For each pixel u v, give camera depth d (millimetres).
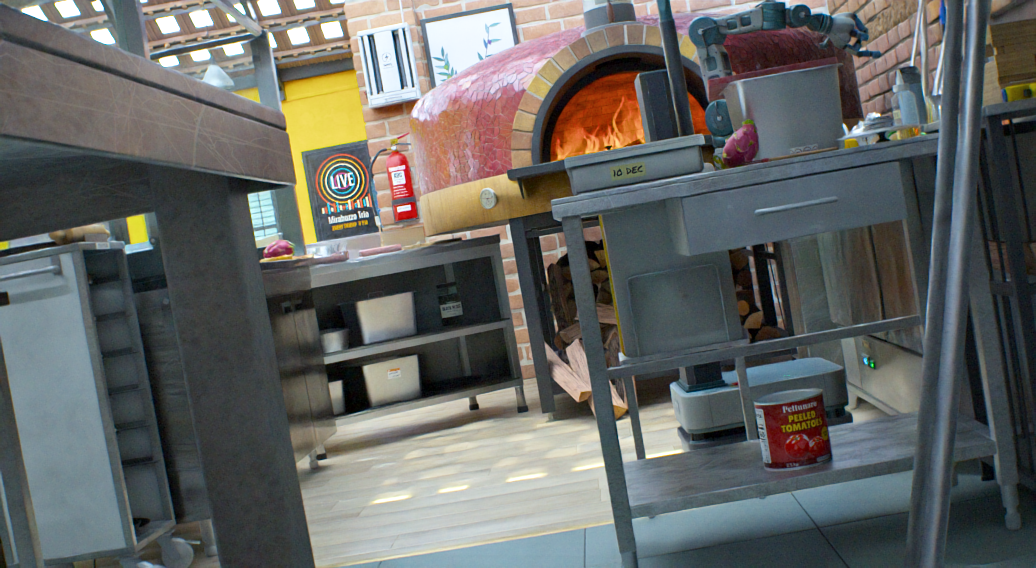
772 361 6905
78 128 418
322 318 6816
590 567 3313
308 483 5527
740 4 8082
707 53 4146
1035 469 3064
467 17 8146
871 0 6928
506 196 6047
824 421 3033
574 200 2916
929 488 348
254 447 683
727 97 3377
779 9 4046
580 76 6050
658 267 3529
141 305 4210
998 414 2896
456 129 6203
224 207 680
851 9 7407
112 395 3976
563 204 2917
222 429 684
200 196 680
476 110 6096
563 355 6463
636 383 7022
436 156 6373
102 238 4003
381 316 6445
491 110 6043
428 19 8156
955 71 460
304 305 5787
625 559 2958
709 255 3520
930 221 3533
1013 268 2887
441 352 7097
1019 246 2884
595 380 2943
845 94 6354
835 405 4147
